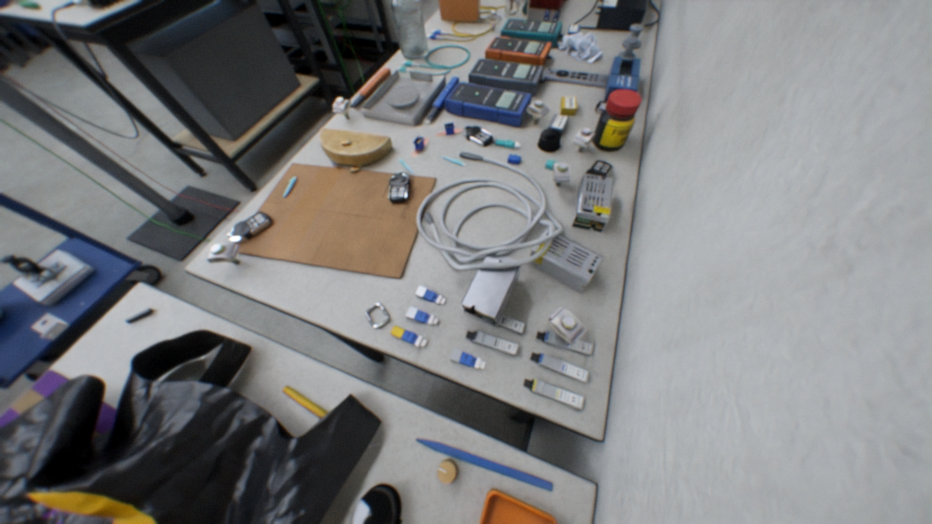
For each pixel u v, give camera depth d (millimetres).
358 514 277
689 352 213
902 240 105
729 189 224
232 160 1486
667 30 652
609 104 492
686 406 198
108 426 346
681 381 212
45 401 334
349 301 418
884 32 136
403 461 316
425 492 301
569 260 390
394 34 2220
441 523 288
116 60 2625
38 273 1145
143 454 270
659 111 508
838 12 168
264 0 1735
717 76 309
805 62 183
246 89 1507
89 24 945
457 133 601
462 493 299
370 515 276
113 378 381
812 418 118
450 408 1021
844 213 130
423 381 1072
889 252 108
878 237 113
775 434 131
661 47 662
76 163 1873
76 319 1118
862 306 112
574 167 531
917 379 91
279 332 1202
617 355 356
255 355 385
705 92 329
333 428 307
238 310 1265
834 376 114
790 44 203
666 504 188
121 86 2369
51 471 256
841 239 127
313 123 1949
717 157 257
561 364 349
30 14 1010
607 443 308
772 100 204
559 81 672
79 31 965
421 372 1089
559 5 859
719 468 156
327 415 334
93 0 973
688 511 168
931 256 96
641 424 250
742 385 157
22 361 1038
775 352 143
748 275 177
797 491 115
